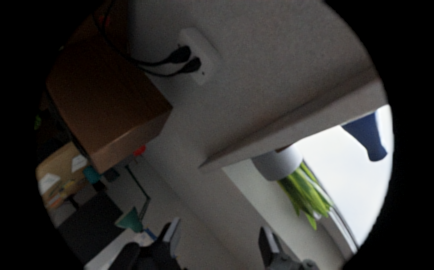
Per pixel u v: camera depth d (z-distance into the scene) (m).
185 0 0.250
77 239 0.868
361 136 0.236
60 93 0.238
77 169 0.805
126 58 0.227
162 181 1.459
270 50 0.217
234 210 0.706
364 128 0.224
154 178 1.438
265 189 0.594
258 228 0.649
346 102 0.142
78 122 0.240
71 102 0.244
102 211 0.982
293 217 0.612
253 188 0.573
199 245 1.416
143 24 0.361
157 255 0.101
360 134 0.234
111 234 0.974
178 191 1.343
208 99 0.374
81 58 0.278
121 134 0.271
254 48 0.231
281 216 0.588
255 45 0.227
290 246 0.565
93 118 0.255
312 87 0.209
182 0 0.253
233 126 0.371
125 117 0.285
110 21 0.310
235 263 1.495
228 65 0.281
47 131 1.139
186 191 1.131
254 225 0.658
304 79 0.210
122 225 0.774
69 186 0.897
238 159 0.331
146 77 0.340
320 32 0.163
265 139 0.247
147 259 0.103
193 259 1.354
